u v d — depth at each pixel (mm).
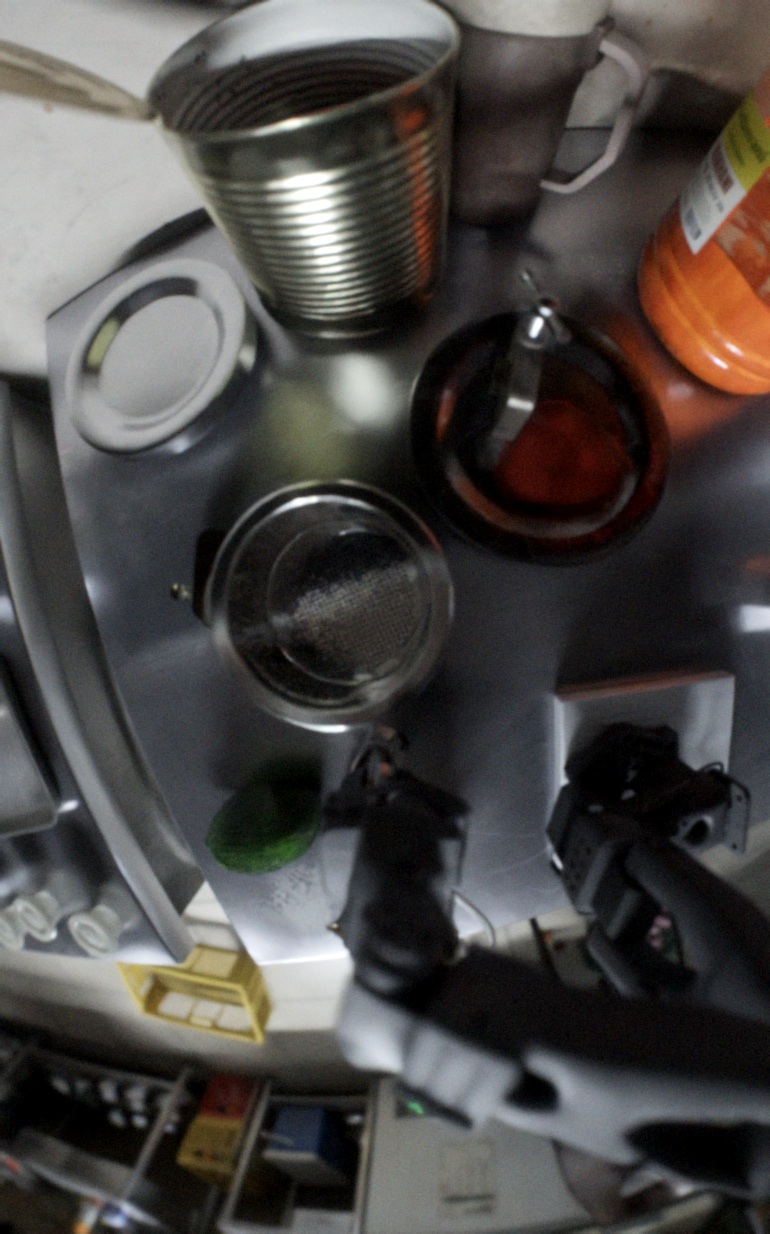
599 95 187
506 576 279
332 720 227
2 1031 1727
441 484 264
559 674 284
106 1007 1479
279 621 293
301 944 326
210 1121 1179
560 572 276
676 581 270
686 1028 64
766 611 265
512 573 279
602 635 278
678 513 264
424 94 97
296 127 97
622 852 171
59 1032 1595
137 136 160
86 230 219
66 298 276
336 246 173
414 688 222
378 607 287
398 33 103
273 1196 1011
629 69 96
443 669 289
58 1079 1434
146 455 260
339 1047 1364
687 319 207
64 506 416
